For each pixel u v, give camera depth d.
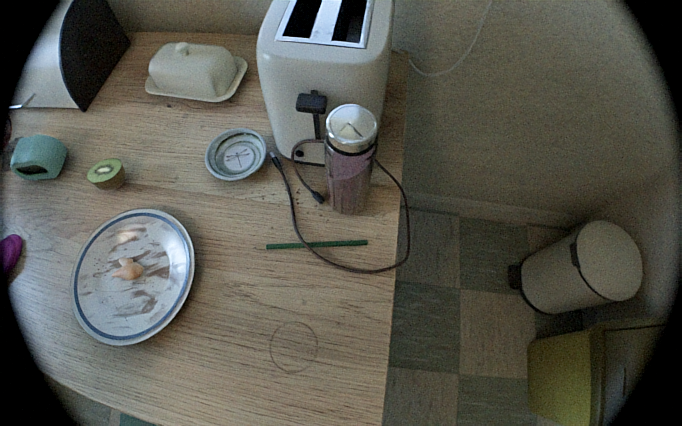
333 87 0.328
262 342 0.368
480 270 1.155
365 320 0.382
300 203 0.450
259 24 0.617
